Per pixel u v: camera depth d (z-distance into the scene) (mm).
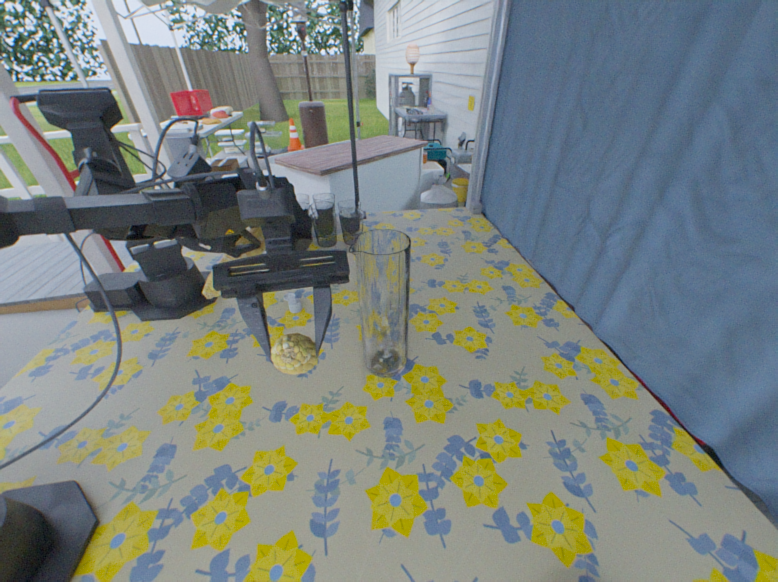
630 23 567
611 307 651
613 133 622
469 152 3645
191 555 391
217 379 609
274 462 482
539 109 852
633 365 615
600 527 412
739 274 435
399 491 448
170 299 763
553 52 776
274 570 379
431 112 4432
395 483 457
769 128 390
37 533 379
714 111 444
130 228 456
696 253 485
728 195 438
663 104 516
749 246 422
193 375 617
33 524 381
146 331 719
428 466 476
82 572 379
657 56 521
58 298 2363
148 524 418
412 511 428
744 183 419
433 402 565
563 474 466
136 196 326
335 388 591
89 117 506
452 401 567
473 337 698
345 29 906
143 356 658
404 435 516
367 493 446
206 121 3837
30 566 367
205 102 4493
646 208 565
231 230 402
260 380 607
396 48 7858
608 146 637
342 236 1107
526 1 861
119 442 509
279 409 556
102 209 291
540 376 611
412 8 5948
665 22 503
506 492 447
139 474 469
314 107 5374
